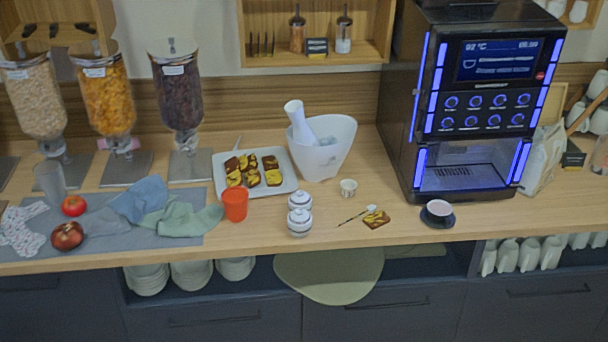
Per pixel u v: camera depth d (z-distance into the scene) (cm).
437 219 180.6
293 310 197.8
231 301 190.4
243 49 190.0
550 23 158.8
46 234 176.4
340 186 200.3
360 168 210.2
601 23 224.6
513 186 191.2
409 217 186.8
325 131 206.4
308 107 228.5
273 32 199.9
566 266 206.0
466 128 172.9
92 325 188.4
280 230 179.8
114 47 173.9
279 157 212.2
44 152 184.6
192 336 199.1
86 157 209.3
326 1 202.6
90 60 166.2
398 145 198.5
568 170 211.3
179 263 190.2
